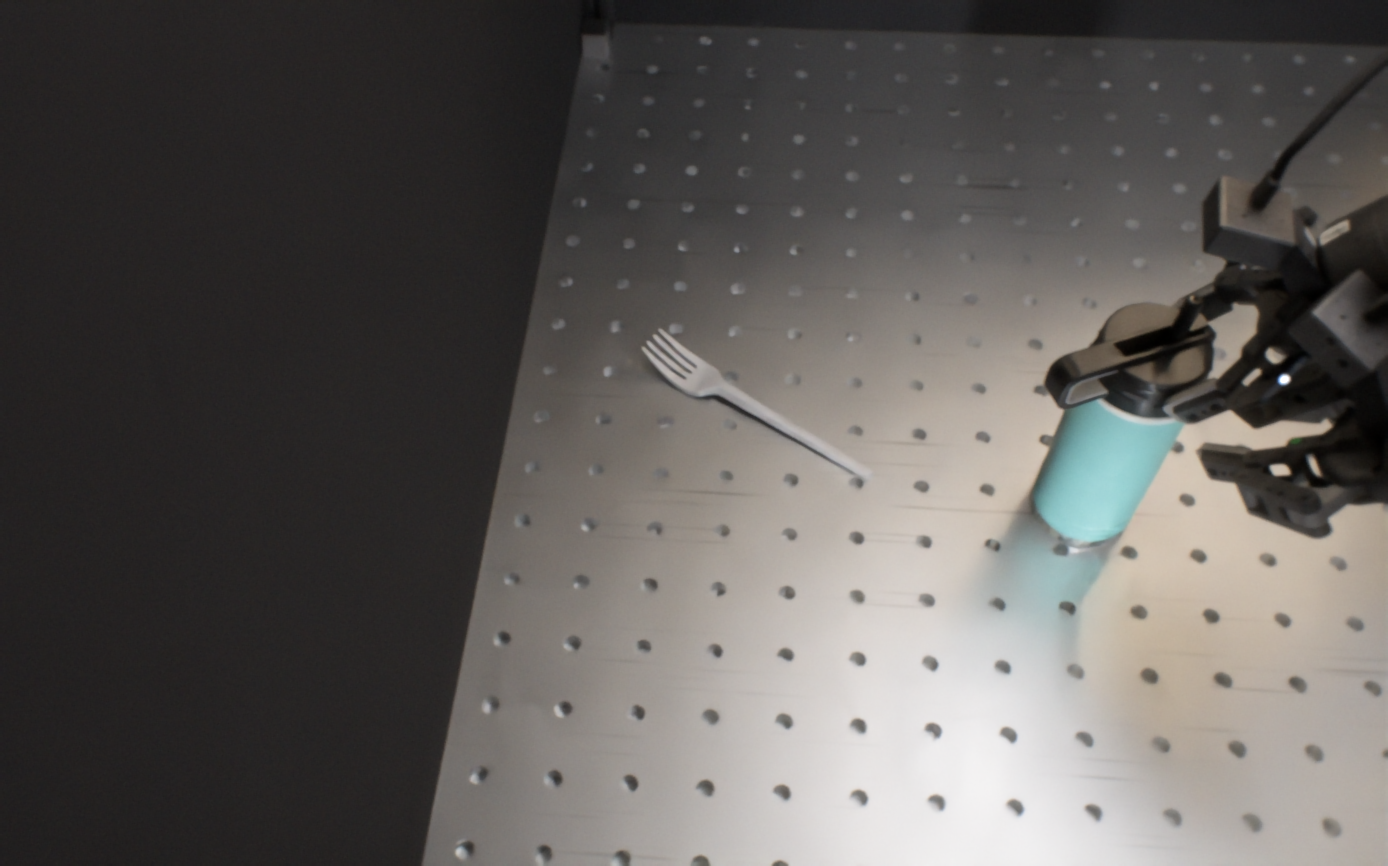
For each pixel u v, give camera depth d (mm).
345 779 602
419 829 746
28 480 327
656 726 809
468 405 820
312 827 558
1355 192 1099
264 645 492
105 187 358
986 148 1139
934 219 1085
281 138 485
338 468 570
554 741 804
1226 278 737
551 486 922
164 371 399
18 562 324
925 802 777
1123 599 860
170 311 401
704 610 859
